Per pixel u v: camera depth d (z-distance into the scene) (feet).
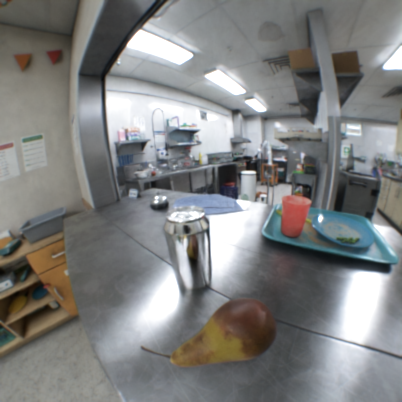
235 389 0.243
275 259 0.842
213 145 12.152
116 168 6.457
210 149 11.925
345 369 0.174
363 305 0.348
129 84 5.680
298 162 13.482
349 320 0.326
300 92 4.383
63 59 1.960
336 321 0.354
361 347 0.207
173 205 1.971
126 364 0.325
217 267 0.853
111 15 0.598
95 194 2.242
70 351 1.723
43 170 2.691
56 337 1.915
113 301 0.621
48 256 2.160
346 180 3.079
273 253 0.900
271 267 0.783
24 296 1.922
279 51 3.603
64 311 2.536
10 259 1.454
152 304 0.621
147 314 0.565
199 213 0.656
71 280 0.725
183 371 0.321
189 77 6.594
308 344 0.321
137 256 1.006
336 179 3.183
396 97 2.883
